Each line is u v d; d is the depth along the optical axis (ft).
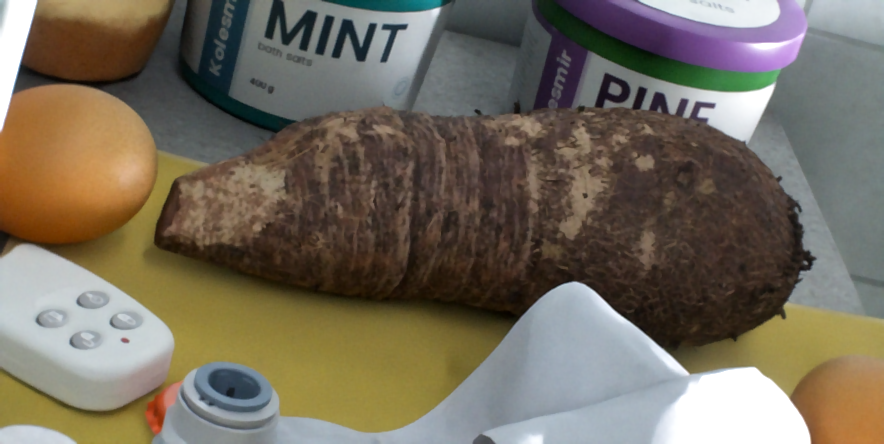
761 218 2.230
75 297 1.997
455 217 2.167
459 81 2.789
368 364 2.144
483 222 2.169
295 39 2.462
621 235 2.184
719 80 2.524
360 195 2.139
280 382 2.073
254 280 2.219
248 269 2.173
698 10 2.536
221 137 2.478
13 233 2.120
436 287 2.208
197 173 2.164
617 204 2.183
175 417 1.803
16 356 1.934
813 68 3.011
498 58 2.886
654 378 1.918
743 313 2.253
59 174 2.072
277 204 2.138
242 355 2.094
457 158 2.183
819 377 2.101
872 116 3.051
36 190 2.074
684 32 2.476
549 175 2.183
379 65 2.499
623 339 1.955
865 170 3.088
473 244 2.176
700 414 1.770
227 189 2.150
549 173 2.183
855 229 3.130
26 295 1.975
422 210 2.157
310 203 2.137
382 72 2.508
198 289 2.174
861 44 3.000
